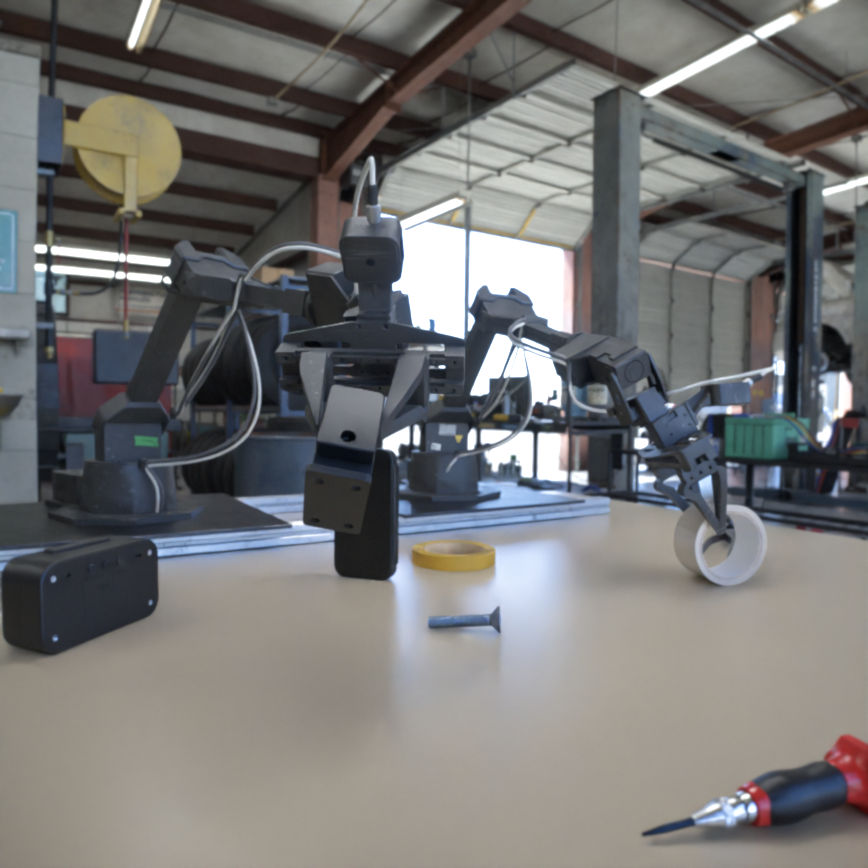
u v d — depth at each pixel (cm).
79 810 32.0
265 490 280.6
